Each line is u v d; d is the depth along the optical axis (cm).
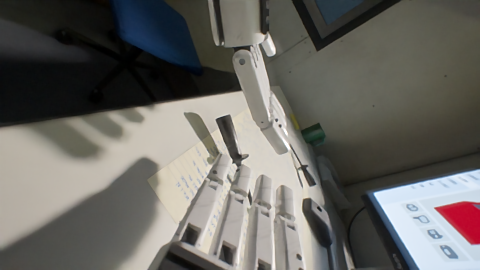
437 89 80.7
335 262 39.5
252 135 33.9
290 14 94.0
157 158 14.6
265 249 9.7
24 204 8.0
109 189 10.9
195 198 10.6
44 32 79.6
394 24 80.2
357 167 101.8
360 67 89.0
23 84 66.3
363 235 72.5
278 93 82.3
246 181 13.8
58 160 9.5
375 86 88.8
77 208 9.4
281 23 96.7
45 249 7.9
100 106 86.2
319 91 98.6
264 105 12.4
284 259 9.8
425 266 36.3
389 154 94.3
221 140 23.9
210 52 116.2
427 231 42.0
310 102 101.8
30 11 78.5
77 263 8.5
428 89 81.8
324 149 105.9
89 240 9.2
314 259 33.4
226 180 21.1
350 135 98.7
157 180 13.8
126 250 10.3
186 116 20.0
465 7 71.2
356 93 92.5
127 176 12.1
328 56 92.7
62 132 10.2
